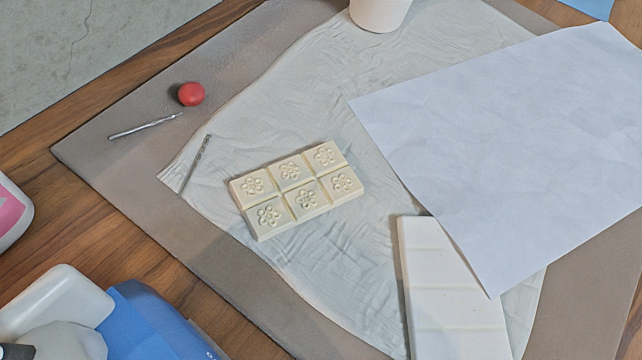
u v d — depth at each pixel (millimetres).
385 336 306
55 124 360
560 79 474
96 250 313
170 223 323
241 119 380
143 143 354
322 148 363
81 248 312
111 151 345
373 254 336
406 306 316
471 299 319
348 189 348
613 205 398
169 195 334
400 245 337
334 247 334
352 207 354
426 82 439
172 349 228
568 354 321
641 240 384
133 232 324
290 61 424
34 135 351
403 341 306
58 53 350
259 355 295
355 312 311
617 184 412
